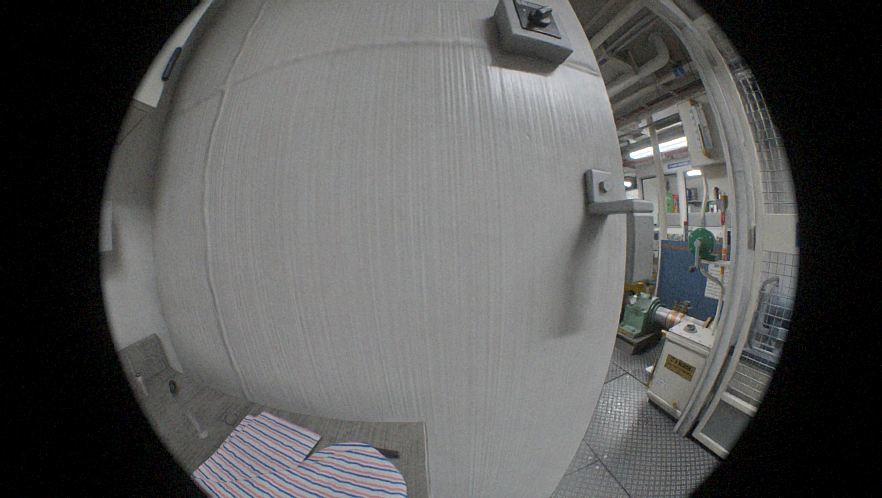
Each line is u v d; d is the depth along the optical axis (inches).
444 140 7.96
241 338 7.42
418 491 4.02
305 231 7.59
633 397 34.28
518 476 10.15
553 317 9.07
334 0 6.46
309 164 7.40
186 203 6.46
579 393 9.81
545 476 10.60
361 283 8.00
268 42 6.26
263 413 5.85
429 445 8.97
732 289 16.01
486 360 8.84
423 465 5.11
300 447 4.81
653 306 51.46
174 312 6.57
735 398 9.69
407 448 5.87
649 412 27.64
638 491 11.58
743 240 14.19
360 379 8.27
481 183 8.25
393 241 8.03
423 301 8.32
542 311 8.97
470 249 8.38
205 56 5.31
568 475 20.90
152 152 5.03
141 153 4.05
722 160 17.93
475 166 8.17
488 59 7.85
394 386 8.46
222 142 6.59
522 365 9.09
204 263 6.91
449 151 8.02
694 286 46.73
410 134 7.79
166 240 6.28
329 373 8.08
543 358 9.20
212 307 7.09
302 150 7.30
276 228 7.41
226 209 6.96
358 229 7.85
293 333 7.78
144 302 4.87
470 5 7.44
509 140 8.25
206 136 6.34
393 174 7.84
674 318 42.91
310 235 7.63
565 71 8.31
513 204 8.45
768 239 9.46
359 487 3.79
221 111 6.35
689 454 11.86
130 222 4.02
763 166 17.28
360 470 4.47
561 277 8.95
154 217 5.91
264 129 6.93
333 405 8.21
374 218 7.89
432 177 8.02
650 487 10.96
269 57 6.45
